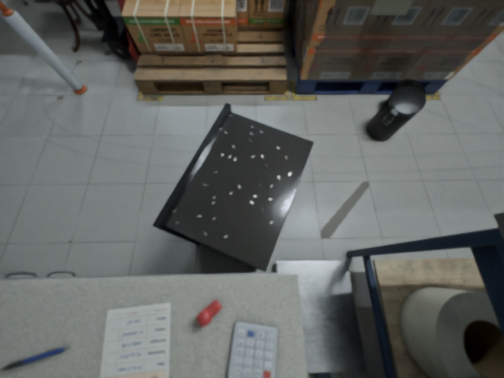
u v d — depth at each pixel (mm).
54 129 1520
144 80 1517
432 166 1461
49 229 1266
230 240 691
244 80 1532
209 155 803
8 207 1310
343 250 1250
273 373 417
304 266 1140
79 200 1334
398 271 1017
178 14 1391
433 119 1606
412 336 864
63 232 1261
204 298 477
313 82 1561
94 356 436
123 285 484
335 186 1396
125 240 1251
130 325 455
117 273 1186
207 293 481
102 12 1490
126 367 429
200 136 1518
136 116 1572
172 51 1611
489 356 815
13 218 1286
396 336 921
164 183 1386
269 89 1614
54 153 1450
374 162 1465
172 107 1607
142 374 426
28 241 1240
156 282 487
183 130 1534
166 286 485
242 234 699
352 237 1278
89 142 1486
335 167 1446
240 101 1639
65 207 1316
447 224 1316
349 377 1035
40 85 1663
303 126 1564
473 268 1027
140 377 424
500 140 1547
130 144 1485
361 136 1540
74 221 1286
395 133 1555
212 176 772
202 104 1622
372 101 1660
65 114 1568
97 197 1343
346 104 1645
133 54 1578
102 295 476
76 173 1400
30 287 480
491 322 778
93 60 1770
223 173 777
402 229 1301
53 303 469
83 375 425
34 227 1269
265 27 1724
